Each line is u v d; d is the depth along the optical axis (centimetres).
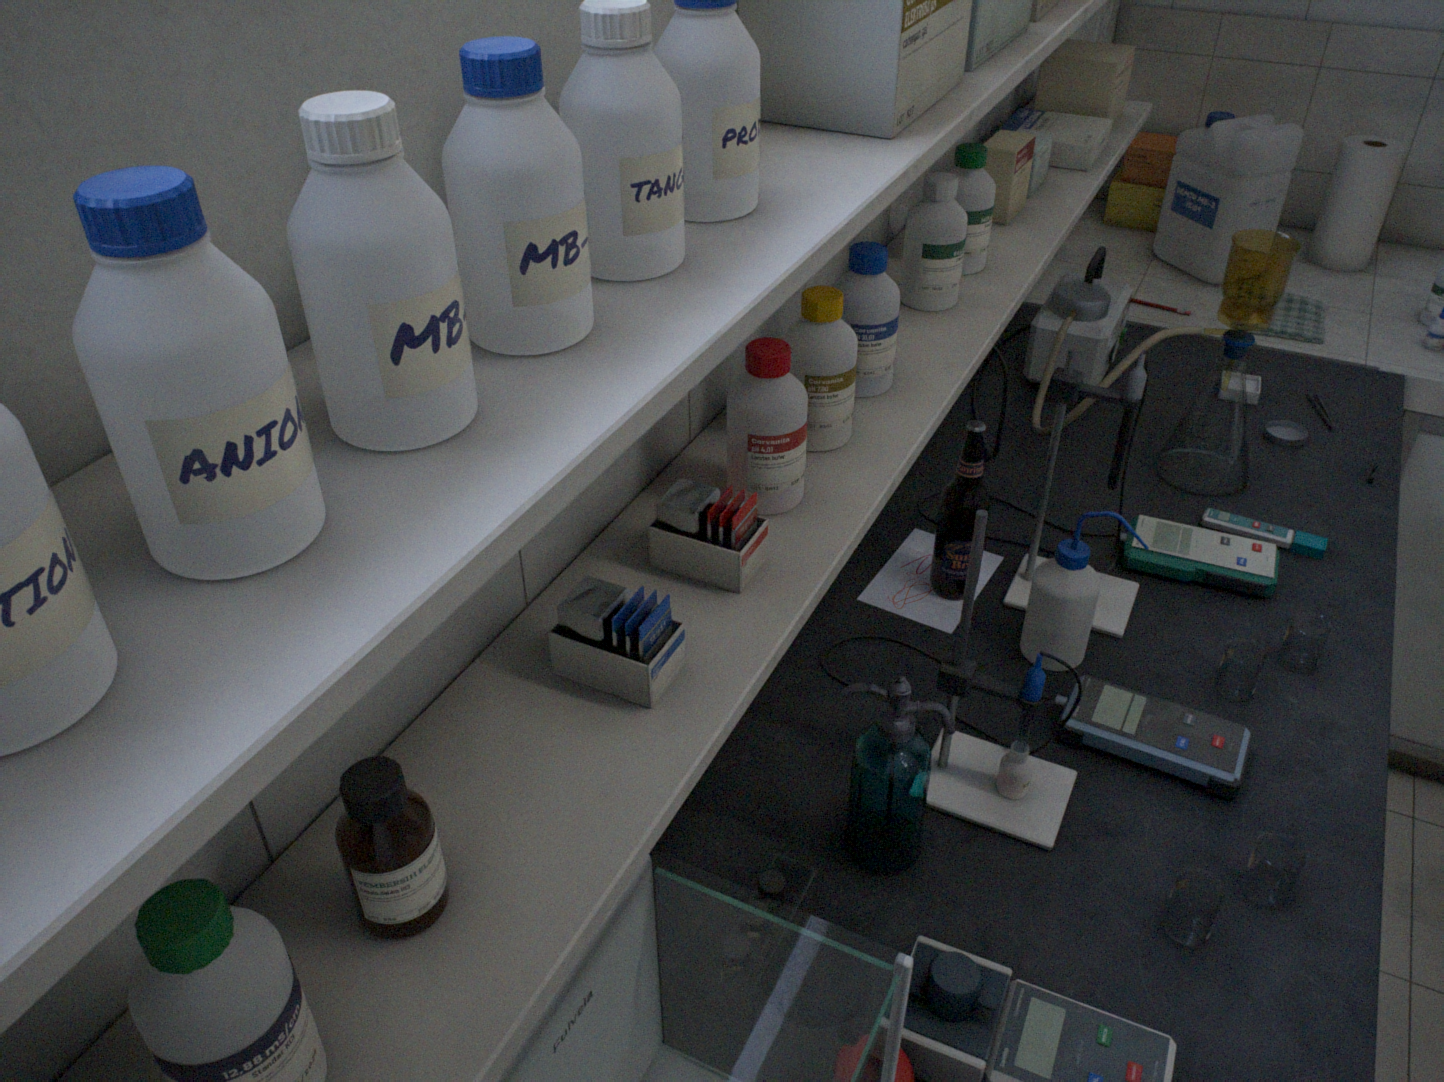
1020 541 152.9
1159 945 103.3
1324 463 167.9
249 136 49.8
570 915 60.6
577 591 73.8
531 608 81.2
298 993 50.0
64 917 29.2
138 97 44.6
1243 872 109.6
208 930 44.9
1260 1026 96.9
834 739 124.0
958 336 115.4
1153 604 142.1
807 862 110.9
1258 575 141.5
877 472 95.2
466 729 71.7
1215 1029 96.7
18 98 40.5
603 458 48.5
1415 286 218.0
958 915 106.0
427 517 43.3
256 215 51.2
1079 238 238.6
